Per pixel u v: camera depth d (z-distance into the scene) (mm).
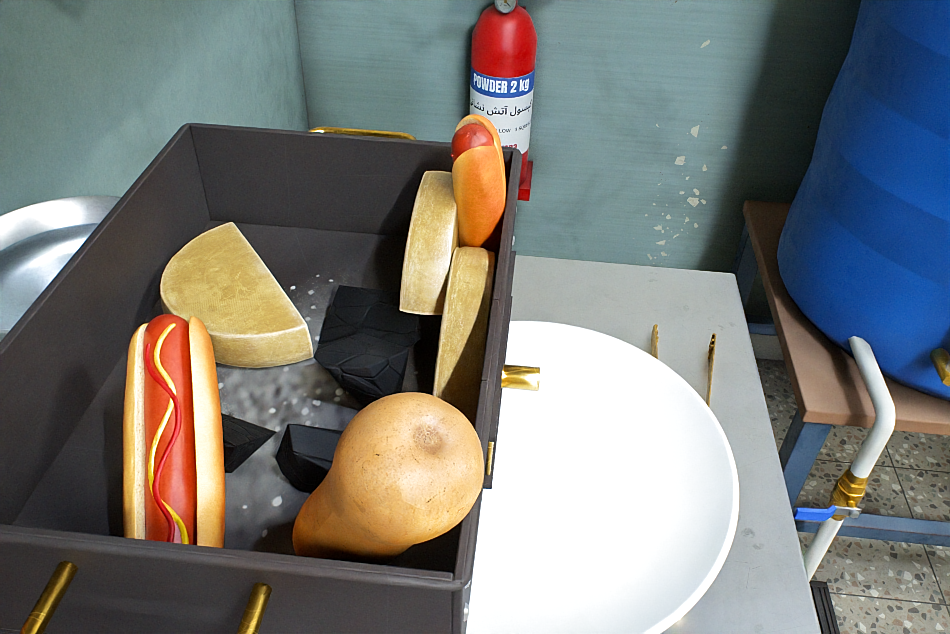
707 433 516
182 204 566
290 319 485
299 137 563
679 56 1394
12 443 398
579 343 589
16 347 394
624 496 497
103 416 462
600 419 546
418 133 1542
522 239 1678
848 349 1163
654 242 1650
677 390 546
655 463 515
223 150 576
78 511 412
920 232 1011
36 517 408
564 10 1363
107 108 831
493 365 388
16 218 626
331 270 575
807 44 1359
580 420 546
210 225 613
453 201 488
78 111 779
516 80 1325
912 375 1106
